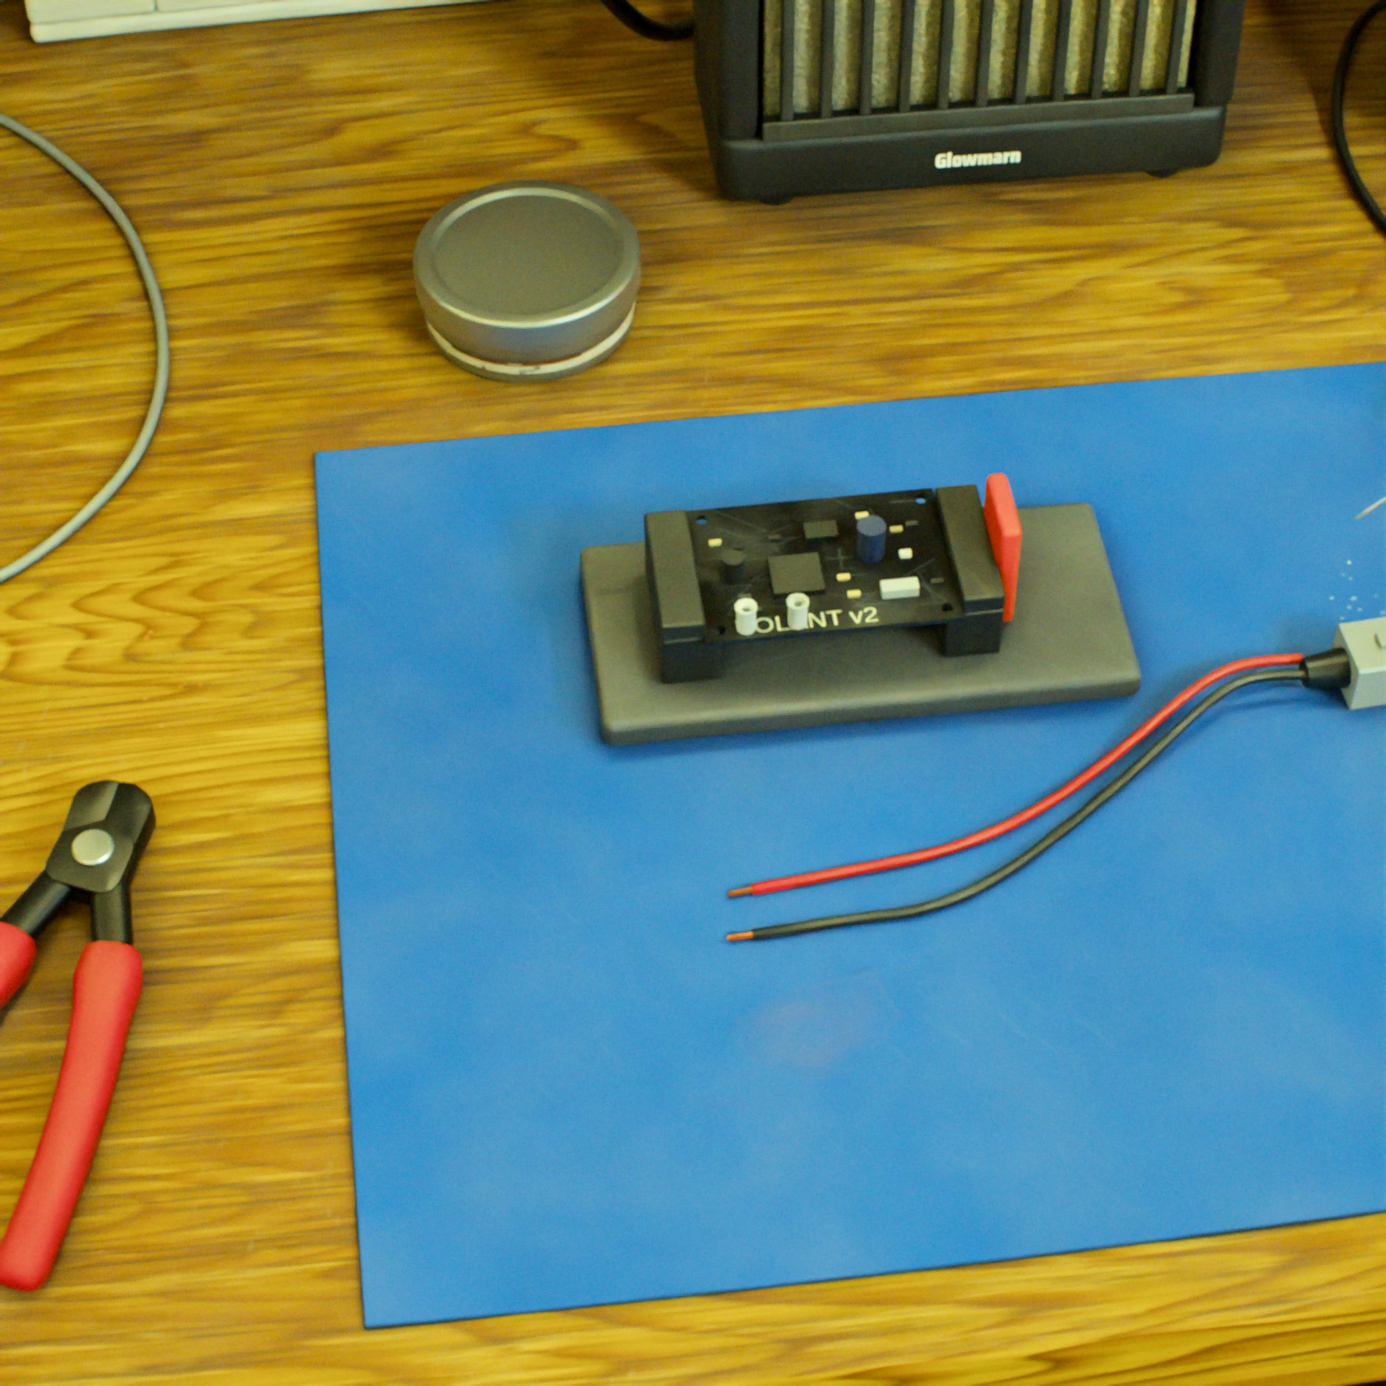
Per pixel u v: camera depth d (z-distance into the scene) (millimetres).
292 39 1040
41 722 833
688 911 786
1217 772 816
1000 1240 720
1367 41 1038
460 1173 733
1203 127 968
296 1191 732
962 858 797
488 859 798
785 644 832
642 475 892
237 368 928
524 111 1011
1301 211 976
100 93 1022
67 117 1013
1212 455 897
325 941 783
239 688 841
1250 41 1038
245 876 797
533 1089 750
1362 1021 761
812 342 933
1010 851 799
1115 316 941
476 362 918
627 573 850
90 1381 697
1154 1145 737
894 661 827
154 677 844
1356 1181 729
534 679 840
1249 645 847
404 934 782
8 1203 729
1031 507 867
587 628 852
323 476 893
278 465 899
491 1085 750
